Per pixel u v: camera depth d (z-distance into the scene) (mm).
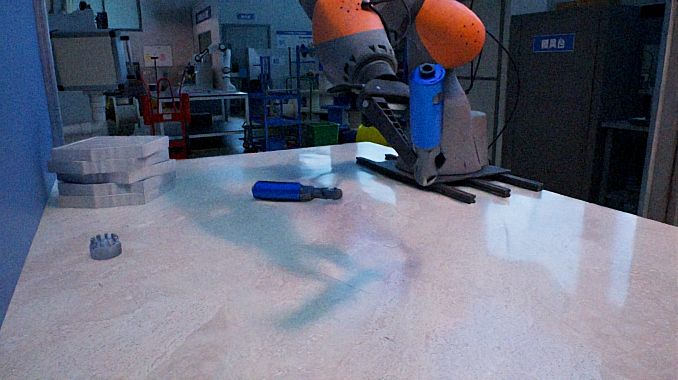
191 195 1200
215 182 1329
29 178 946
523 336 561
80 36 3493
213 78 12018
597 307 623
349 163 1555
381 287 692
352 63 775
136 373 503
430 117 587
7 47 879
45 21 1374
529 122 4054
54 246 867
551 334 564
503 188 1149
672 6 2229
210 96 6631
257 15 11144
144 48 13451
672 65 2251
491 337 561
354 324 595
